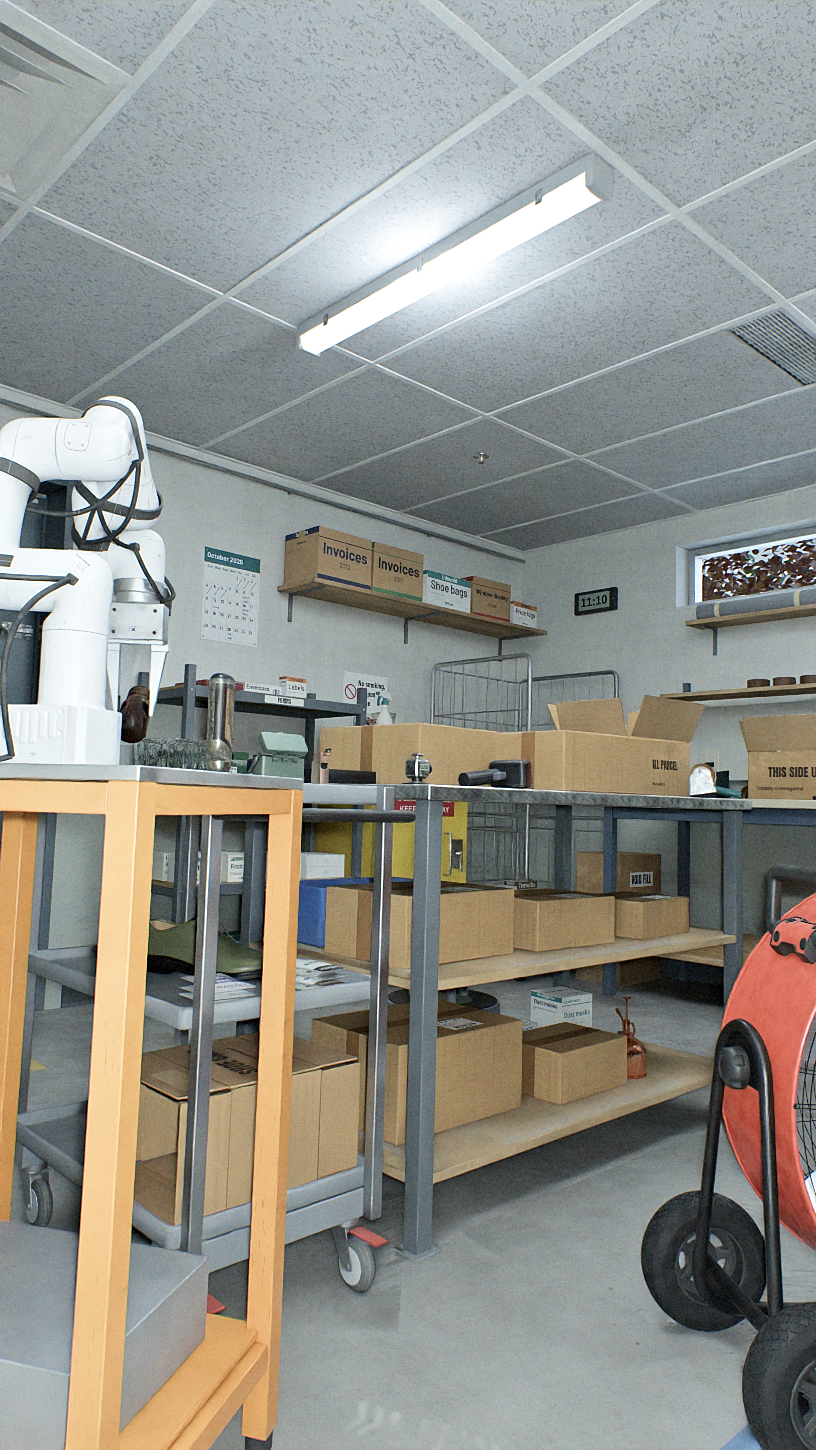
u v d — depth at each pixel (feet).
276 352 10.792
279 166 7.651
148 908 3.100
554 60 6.504
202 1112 4.645
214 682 5.029
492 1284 5.473
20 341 10.745
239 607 14.242
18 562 3.862
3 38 6.667
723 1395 4.529
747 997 4.908
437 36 6.332
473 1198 6.640
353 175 7.730
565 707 8.870
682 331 10.070
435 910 5.990
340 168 7.650
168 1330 3.696
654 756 8.661
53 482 12.350
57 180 7.926
